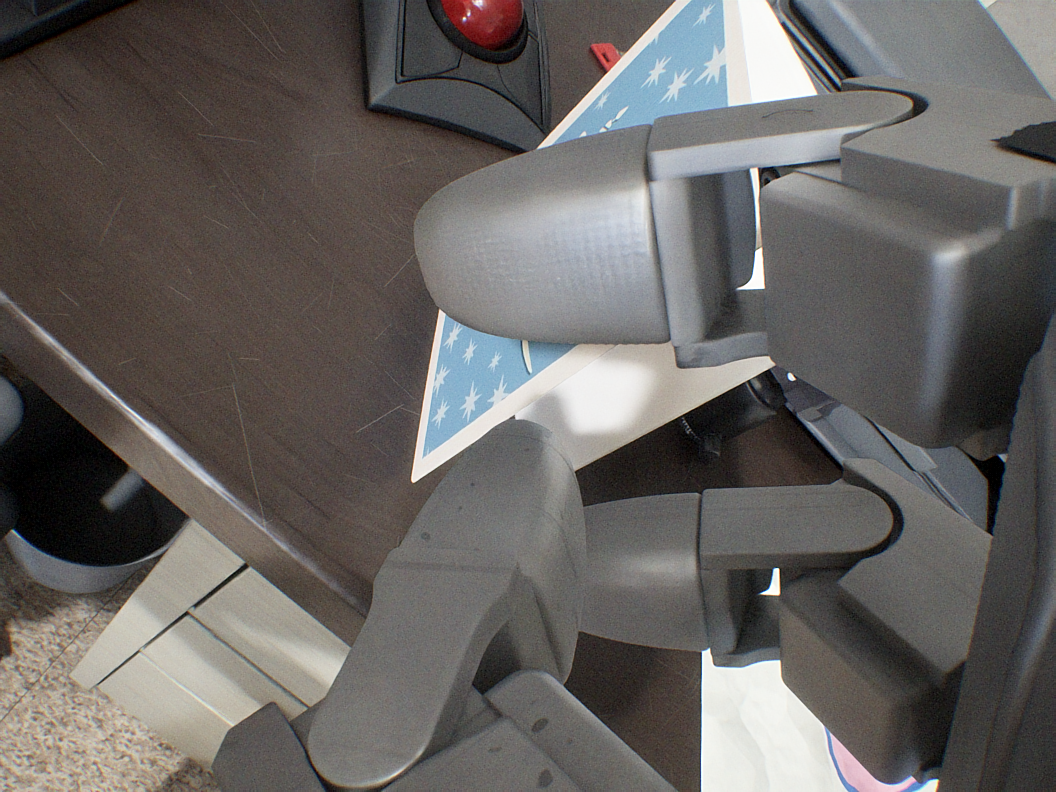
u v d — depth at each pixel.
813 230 0.066
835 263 0.066
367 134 0.354
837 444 0.446
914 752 0.092
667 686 0.330
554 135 0.297
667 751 0.317
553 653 0.082
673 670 0.336
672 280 0.083
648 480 0.373
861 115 0.073
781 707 0.361
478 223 0.087
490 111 0.389
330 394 0.291
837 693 0.097
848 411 0.439
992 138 0.061
